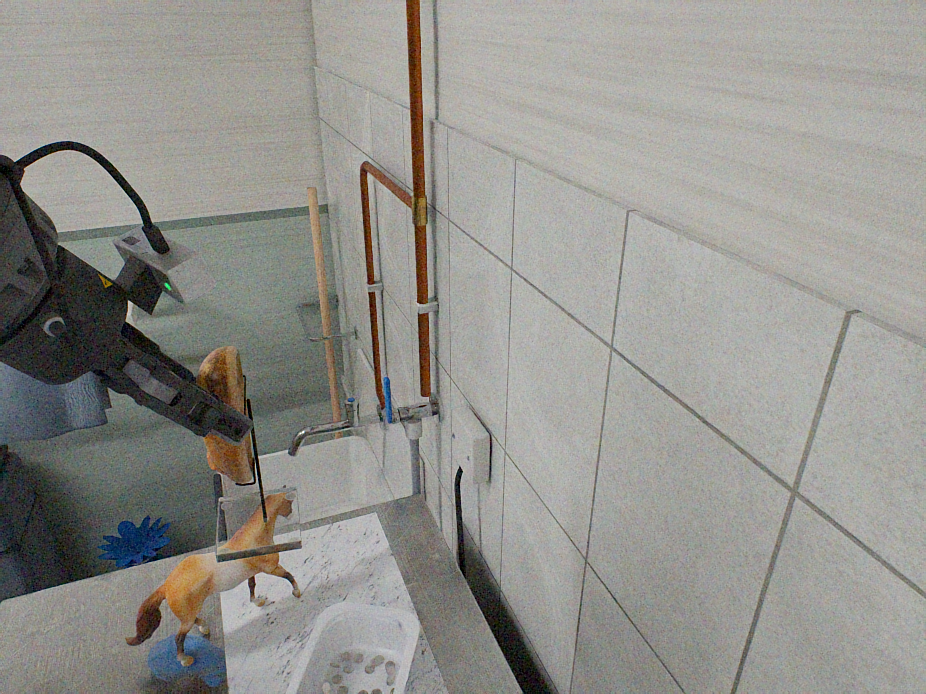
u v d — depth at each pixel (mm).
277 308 1860
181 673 779
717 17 399
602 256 551
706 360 451
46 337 368
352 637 800
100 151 1534
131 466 1912
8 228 333
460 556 1003
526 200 664
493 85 708
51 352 374
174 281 401
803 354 373
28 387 1350
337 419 1905
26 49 1401
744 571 453
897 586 343
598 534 645
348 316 1782
